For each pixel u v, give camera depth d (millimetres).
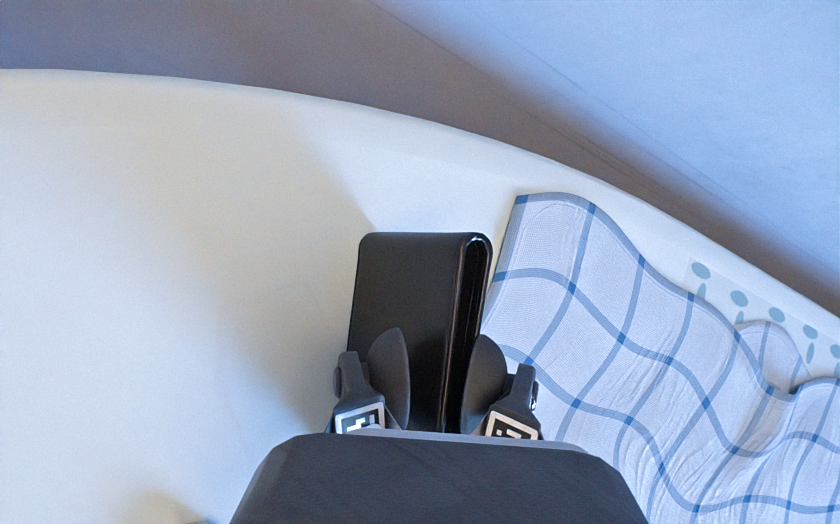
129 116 297
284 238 331
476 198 385
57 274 283
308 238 337
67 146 285
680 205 580
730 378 482
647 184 560
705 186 525
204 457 313
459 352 281
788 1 303
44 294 281
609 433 429
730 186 510
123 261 296
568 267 413
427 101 546
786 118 395
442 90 516
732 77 374
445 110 551
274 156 328
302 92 622
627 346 437
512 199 397
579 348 419
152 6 546
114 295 294
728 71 369
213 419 315
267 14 491
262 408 326
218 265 315
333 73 555
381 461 90
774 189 490
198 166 311
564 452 96
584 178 426
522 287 396
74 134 286
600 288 426
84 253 288
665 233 460
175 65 667
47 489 282
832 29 311
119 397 295
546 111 491
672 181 537
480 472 89
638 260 443
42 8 636
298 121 334
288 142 331
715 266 485
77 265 287
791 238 568
